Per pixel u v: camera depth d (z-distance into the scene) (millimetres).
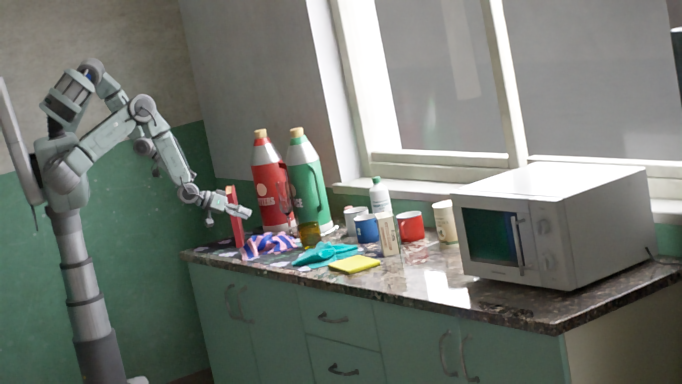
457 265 4136
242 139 5738
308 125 5259
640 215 3705
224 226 6086
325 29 5083
